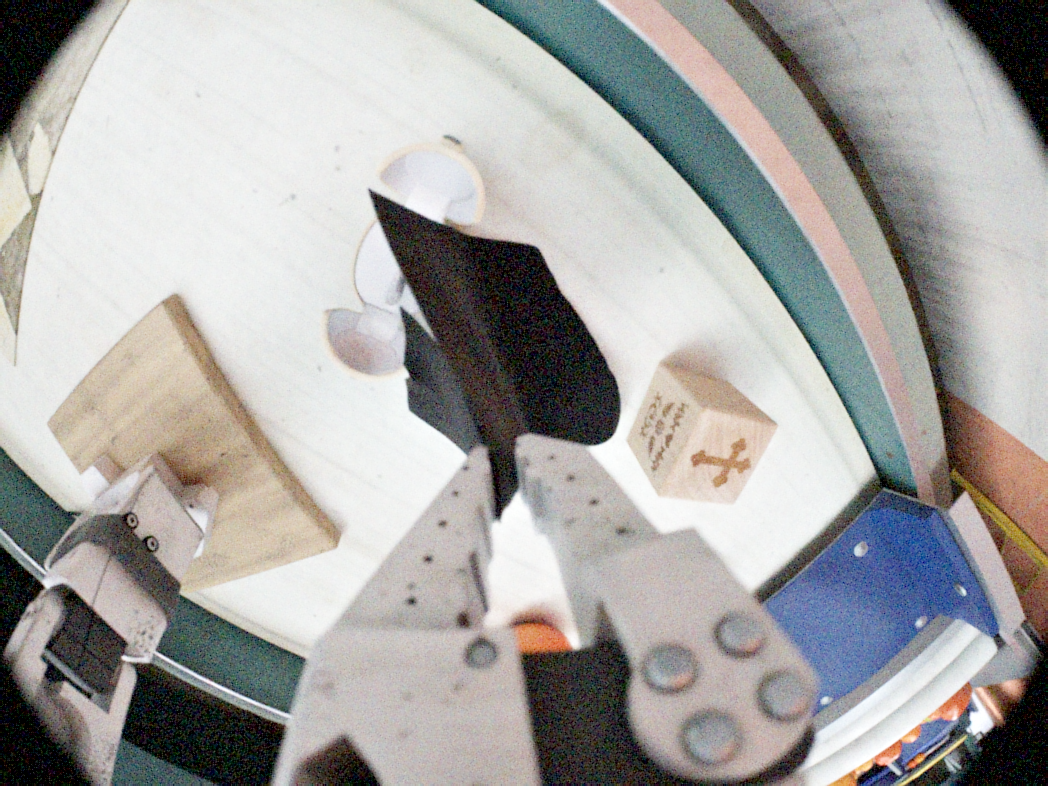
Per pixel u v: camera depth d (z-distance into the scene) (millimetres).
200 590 258
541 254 181
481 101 149
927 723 947
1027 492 1125
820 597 279
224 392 182
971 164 582
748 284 199
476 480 94
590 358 196
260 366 188
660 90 120
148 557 129
